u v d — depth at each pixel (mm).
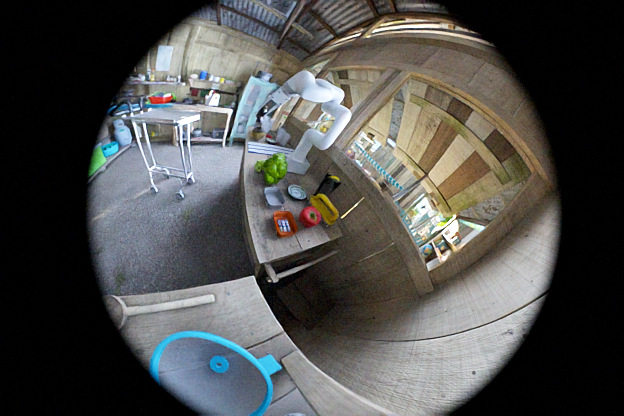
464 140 170
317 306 545
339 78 568
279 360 62
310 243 408
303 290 583
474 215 714
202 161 939
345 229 584
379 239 484
